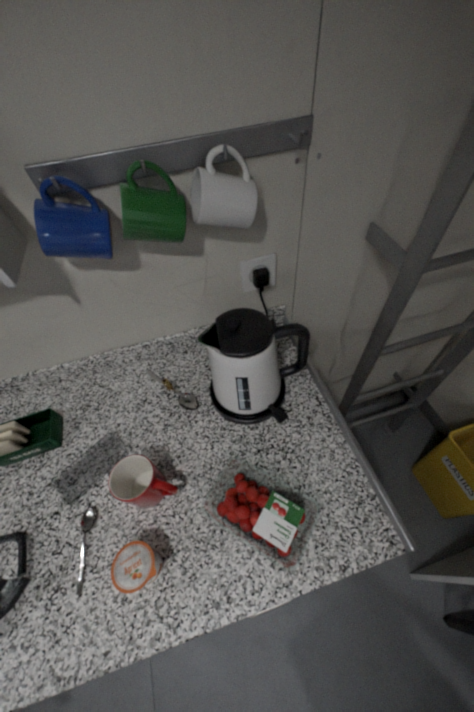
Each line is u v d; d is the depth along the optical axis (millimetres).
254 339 504
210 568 506
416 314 1048
